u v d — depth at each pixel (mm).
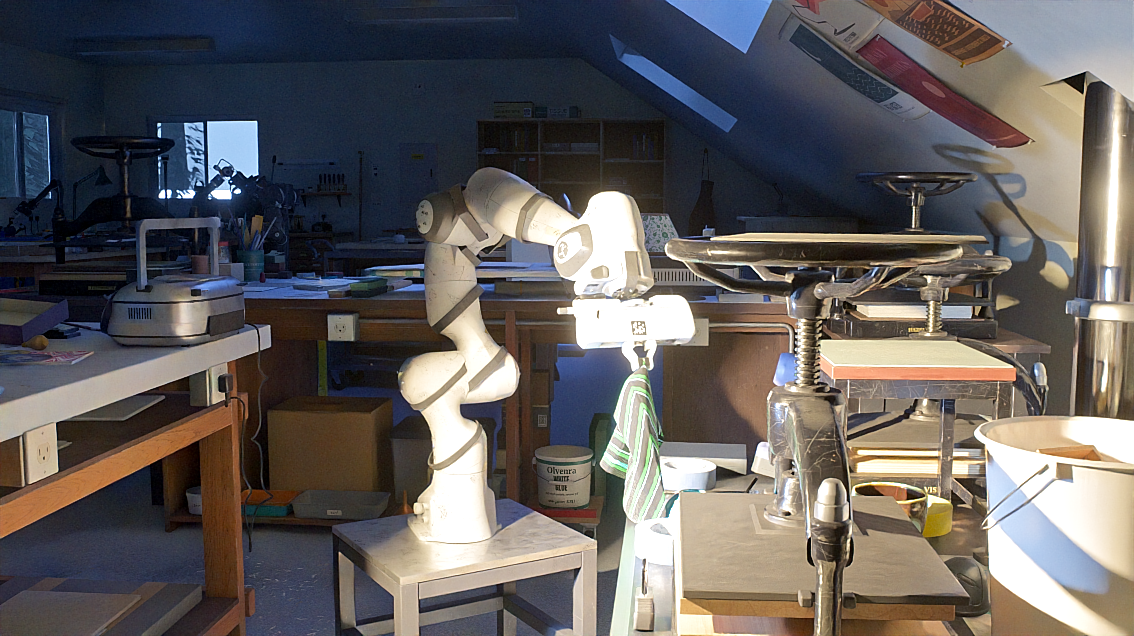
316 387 4603
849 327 3136
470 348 2206
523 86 10350
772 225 7607
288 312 3583
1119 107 2225
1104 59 2044
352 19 7648
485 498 2235
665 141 9933
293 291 3800
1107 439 1369
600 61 9216
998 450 1247
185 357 2236
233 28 8505
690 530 1376
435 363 2163
